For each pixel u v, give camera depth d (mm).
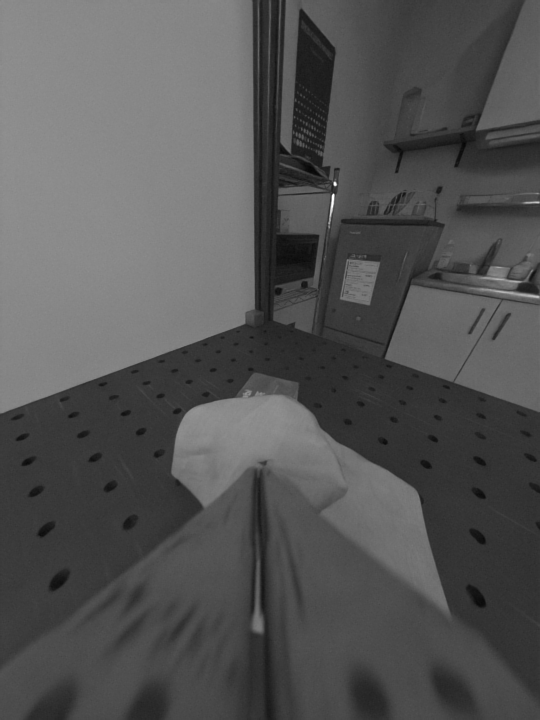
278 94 404
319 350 499
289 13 779
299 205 1171
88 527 197
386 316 1387
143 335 416
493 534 203
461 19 1156
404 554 187
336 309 1595
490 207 1325
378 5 1070
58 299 309
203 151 380
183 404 335
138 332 407
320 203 1296
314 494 136
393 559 184
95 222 309
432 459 268
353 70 1104
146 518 204
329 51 958
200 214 415
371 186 1675
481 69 1172
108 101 277
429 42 1250
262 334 562
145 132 314
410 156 1474
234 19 345
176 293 435
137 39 277
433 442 290
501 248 1357
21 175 248
